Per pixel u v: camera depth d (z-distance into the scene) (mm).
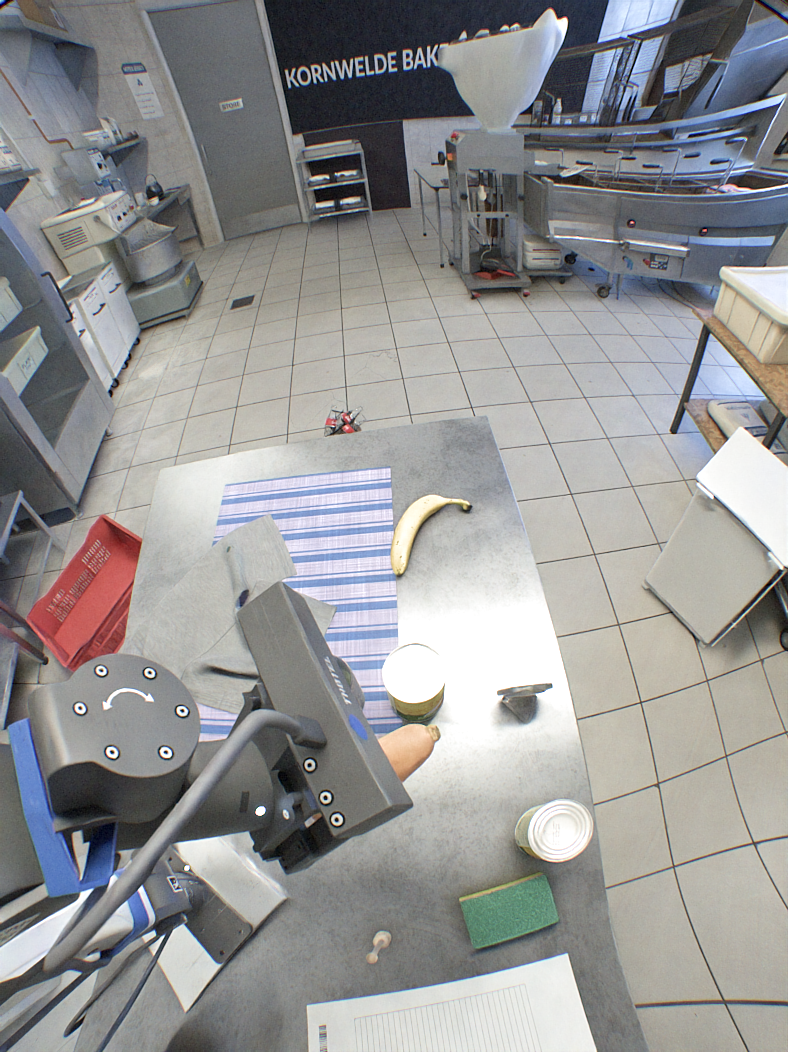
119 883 105
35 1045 988
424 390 2389
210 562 810
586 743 1376
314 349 2717
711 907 1001
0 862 131
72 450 1993
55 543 1981
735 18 2038
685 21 2049
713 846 1087
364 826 170
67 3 2662
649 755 1311
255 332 2939
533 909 436
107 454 2427
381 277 3220
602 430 2128
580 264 3239
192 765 214
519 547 769
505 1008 397
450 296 2955
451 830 541
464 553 773
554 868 489
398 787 185
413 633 705
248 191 3887
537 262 2866
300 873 520
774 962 936
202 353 2884
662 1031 890
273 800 230
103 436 2535
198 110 3091
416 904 485
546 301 2857
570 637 1590
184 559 824
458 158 2146
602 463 2013
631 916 1021
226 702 665
